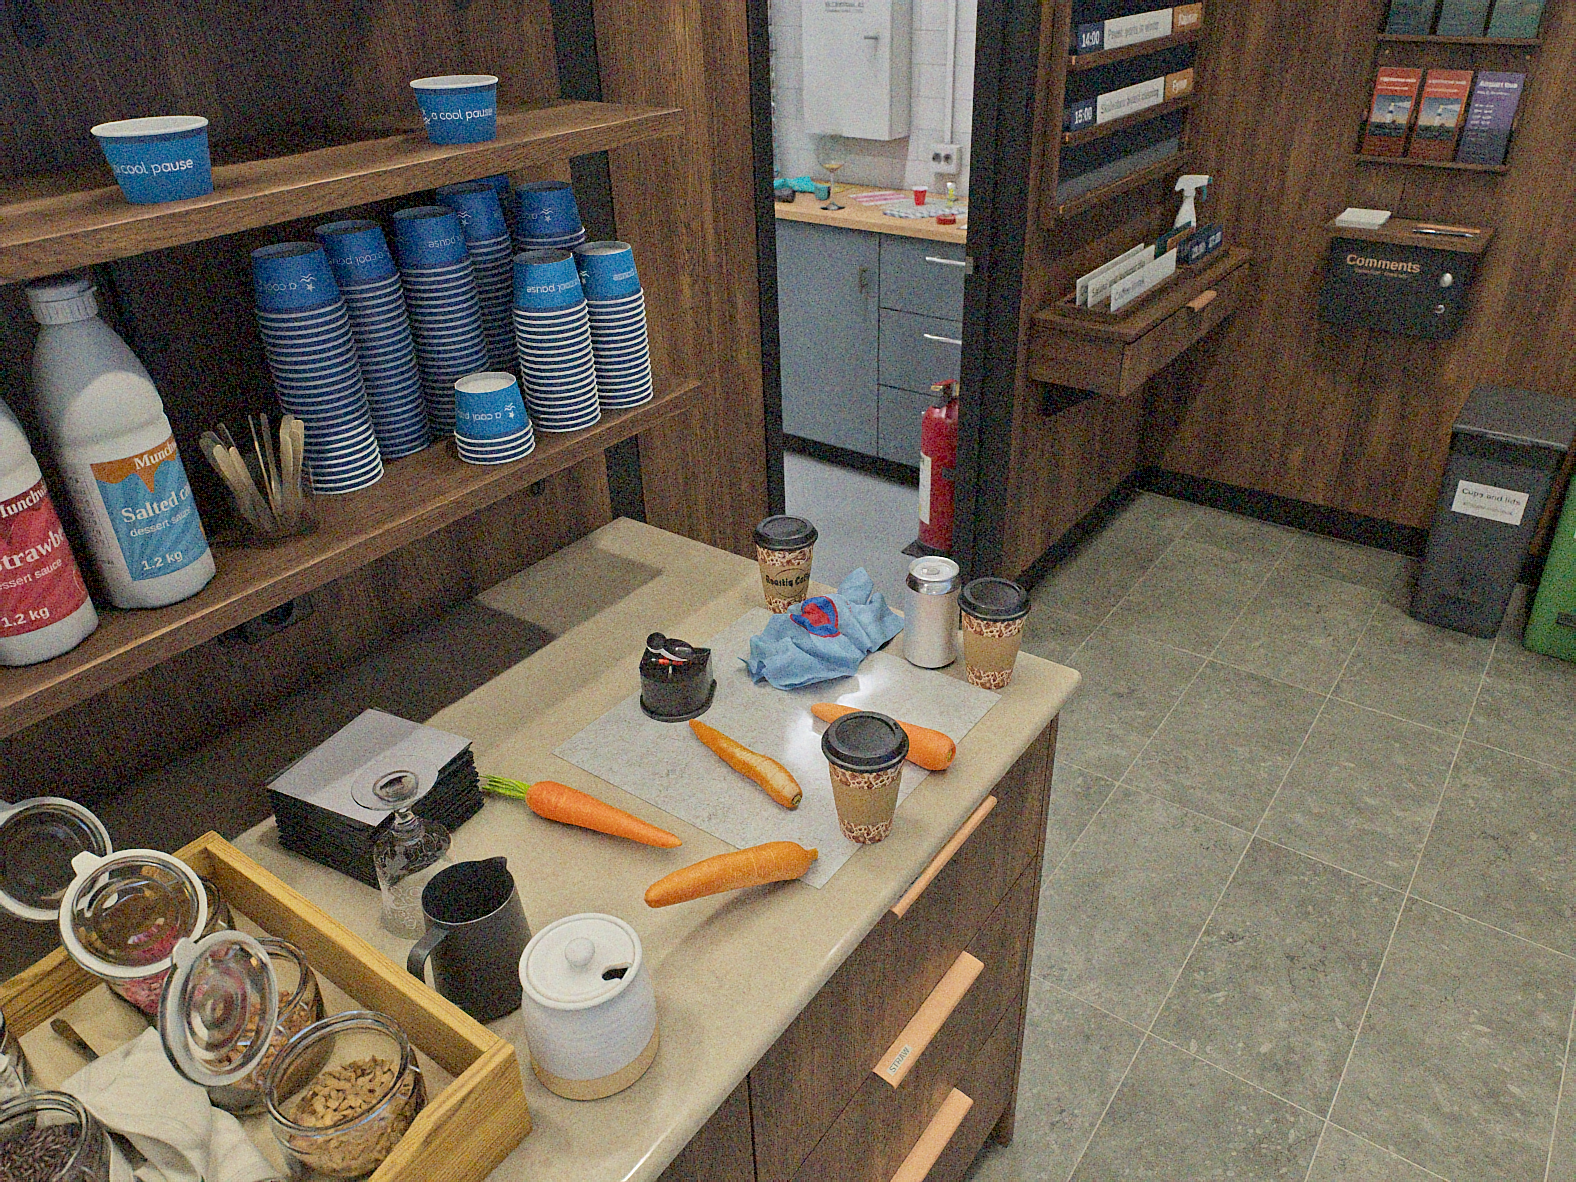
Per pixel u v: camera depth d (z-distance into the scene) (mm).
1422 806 2490
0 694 846
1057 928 2216
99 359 860
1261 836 2422
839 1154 1210
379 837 1066
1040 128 2551
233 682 1297
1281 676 2924
